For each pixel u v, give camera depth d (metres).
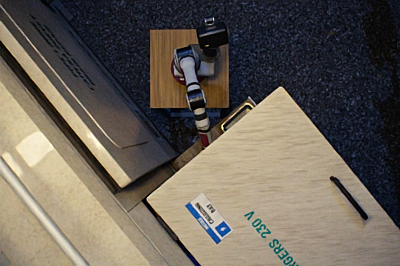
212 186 1.364
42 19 1.718
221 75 2.216
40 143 1.139
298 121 1.311
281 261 1.357
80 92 1.437
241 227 1.364
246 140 1.337
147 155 1.629
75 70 1.590
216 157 1.354
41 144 1.139
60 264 1.119
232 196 1.359
